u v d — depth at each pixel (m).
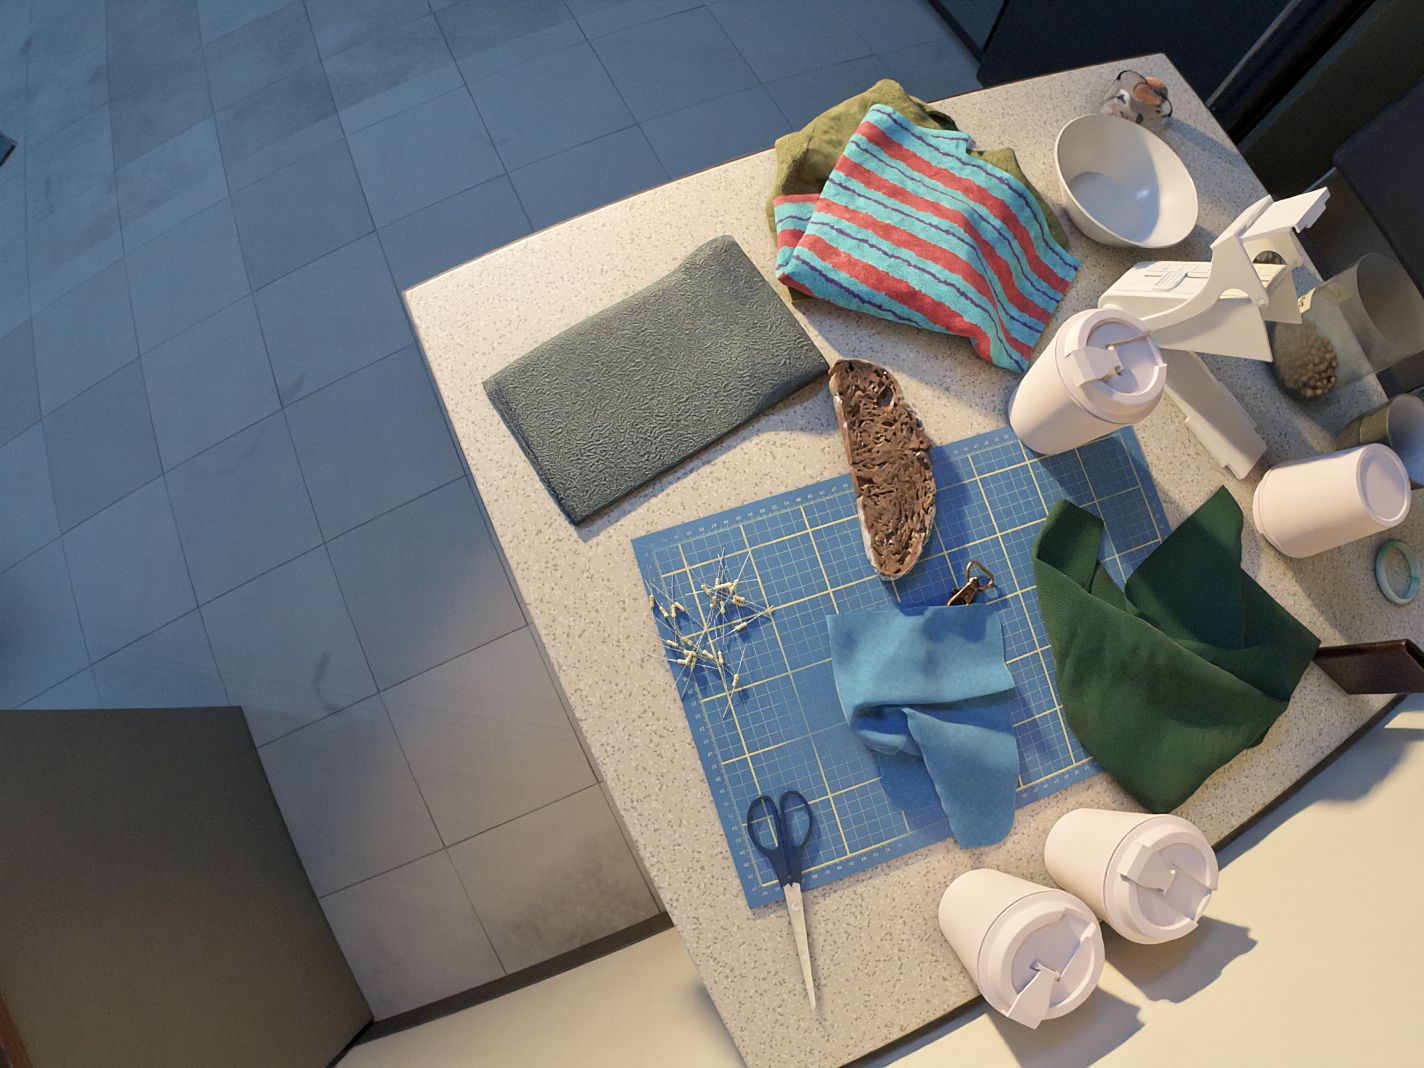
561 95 1.492
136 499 1.324
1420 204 0.747
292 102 1.488
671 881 0.539
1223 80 0.918
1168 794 0.531
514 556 0.577
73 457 1.336
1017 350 0.608
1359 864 0.425
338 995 1.111
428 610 1.304
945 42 1.549
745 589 0.574
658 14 1.540
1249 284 0.454
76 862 0.714
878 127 0.600
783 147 0.622
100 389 1.362
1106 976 0.493
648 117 1.484
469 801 1.251
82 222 1.433
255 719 1.263
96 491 1.325
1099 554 0.585
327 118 1.480
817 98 1.504
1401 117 0.708
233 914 0.964
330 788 1.247
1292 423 0.614
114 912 0.736
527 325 0.608
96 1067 0.583
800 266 0.589
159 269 1.411
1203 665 0.534
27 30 1.561
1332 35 0.744
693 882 0.540
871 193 0.598
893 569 0.562
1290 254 0.462
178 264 1.413
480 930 1.214
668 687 0.563
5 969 0.540
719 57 1.519
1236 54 0.868
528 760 1.266
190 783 1.016
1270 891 0.468
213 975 0.852
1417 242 0.779
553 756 1.269
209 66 1.512
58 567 1.297
